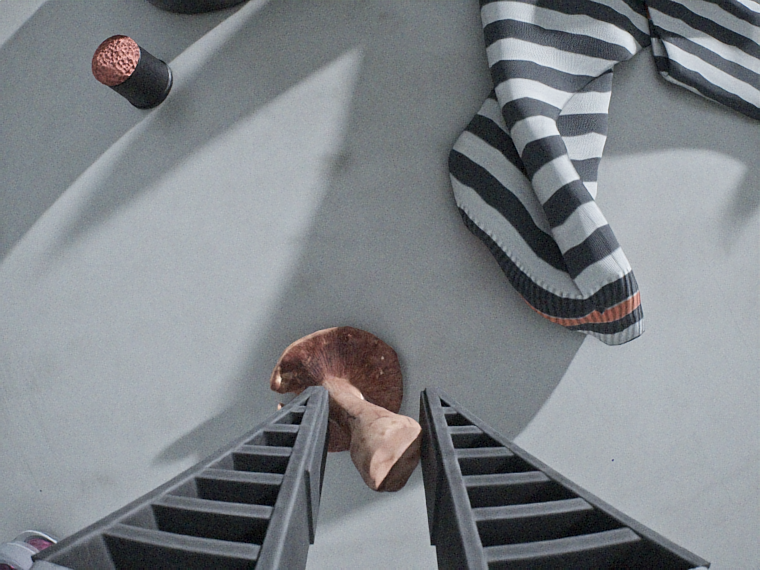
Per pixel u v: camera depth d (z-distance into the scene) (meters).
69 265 0.162
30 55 0.161
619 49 0.139
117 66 0.128
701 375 0.151
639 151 0.151
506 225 0.139
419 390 0.157
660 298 0.152
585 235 0.125
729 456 0.151
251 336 0.159
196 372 0.160
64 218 0.162
